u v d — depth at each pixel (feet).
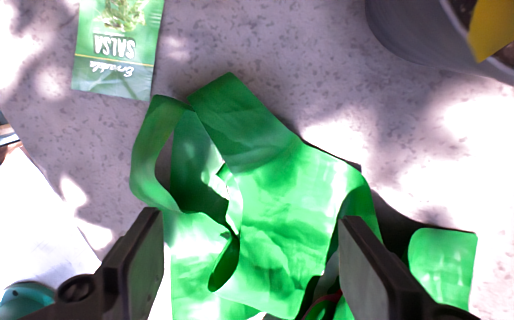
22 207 1.265
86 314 0.229
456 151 0.759
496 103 0.740
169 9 0.869
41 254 1.258
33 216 1.258
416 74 0.768
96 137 0.921
